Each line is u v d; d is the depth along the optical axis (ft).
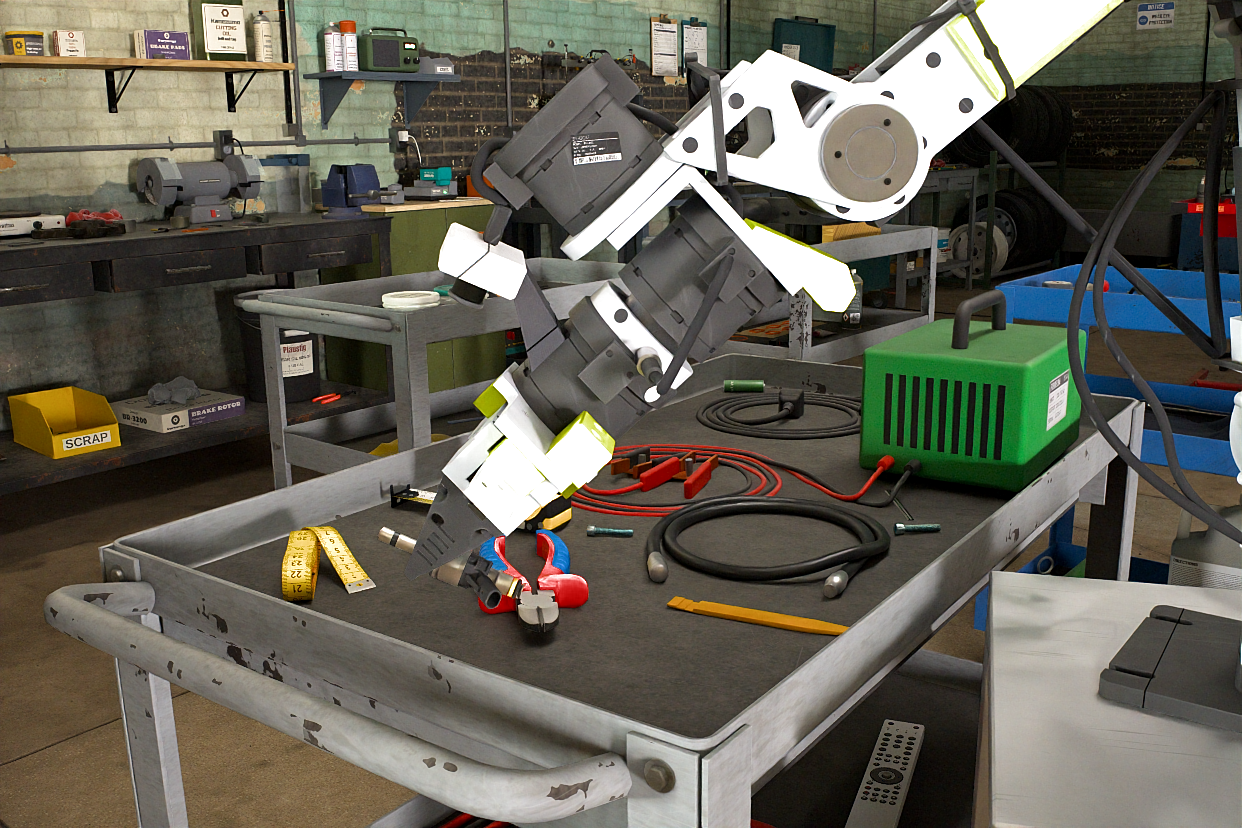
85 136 13.204
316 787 6.975
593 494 3.408
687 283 1.667
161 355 14.336
